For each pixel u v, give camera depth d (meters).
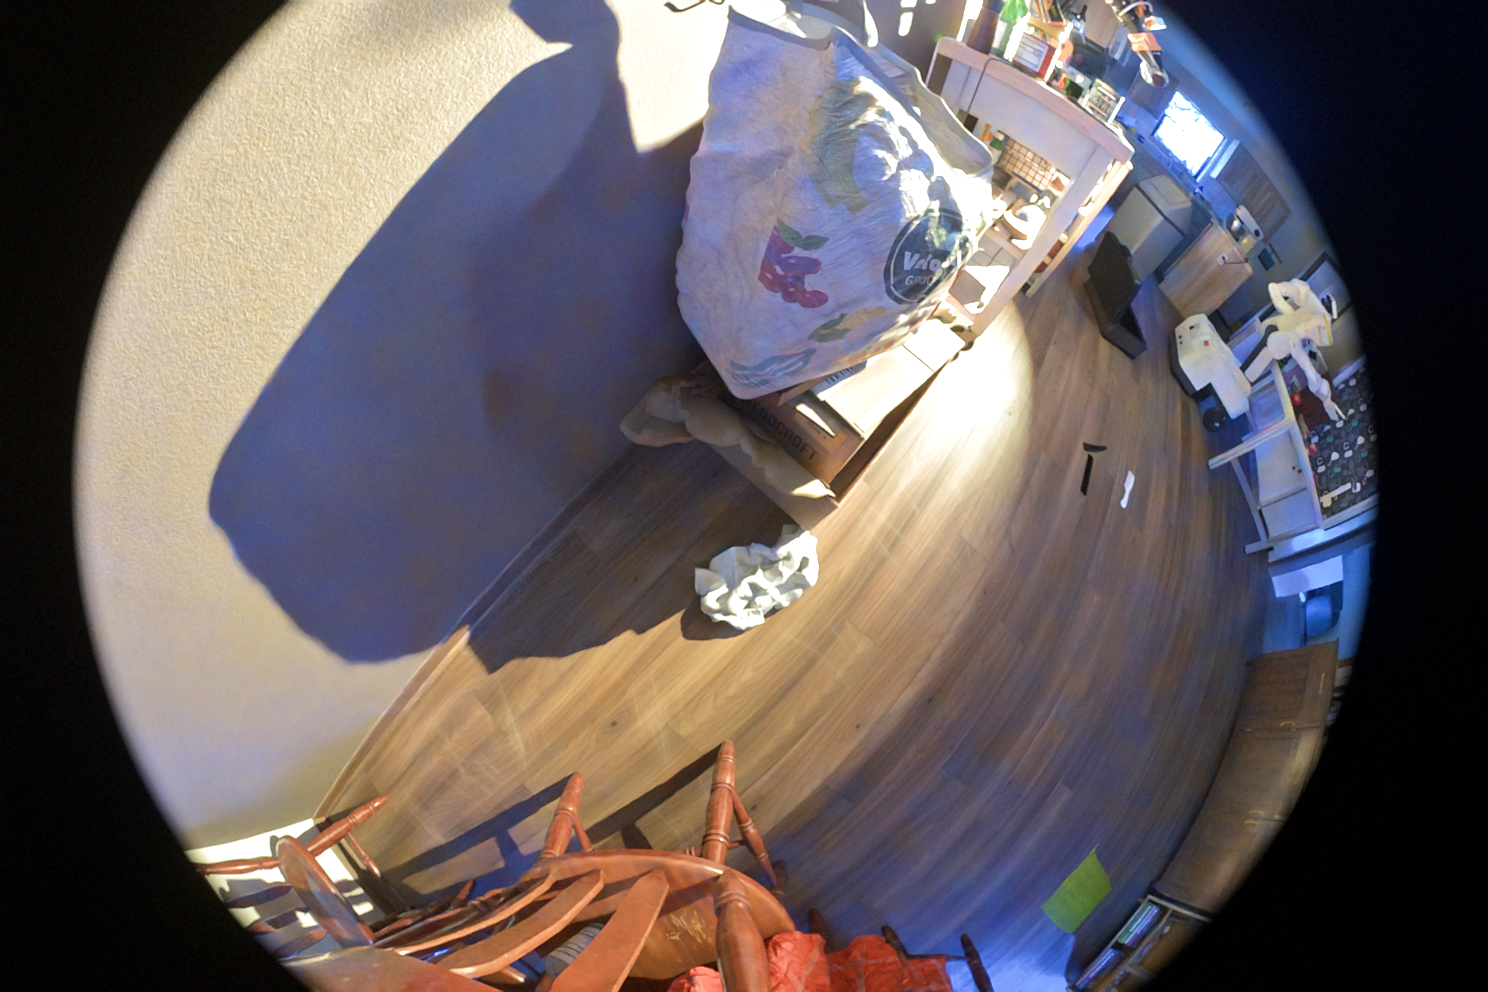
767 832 0.683
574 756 0.739
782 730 0.770
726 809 0.506
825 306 0.365
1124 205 1.111
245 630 0.220
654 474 0.957
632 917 0.218
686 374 0.730
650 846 0.665
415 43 0.082
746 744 0.760
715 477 0.955
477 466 0.528
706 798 0.715
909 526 0.917
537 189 0.297
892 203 0.258
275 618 0.275
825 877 0.628
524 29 0.134
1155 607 0.804
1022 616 0.835
